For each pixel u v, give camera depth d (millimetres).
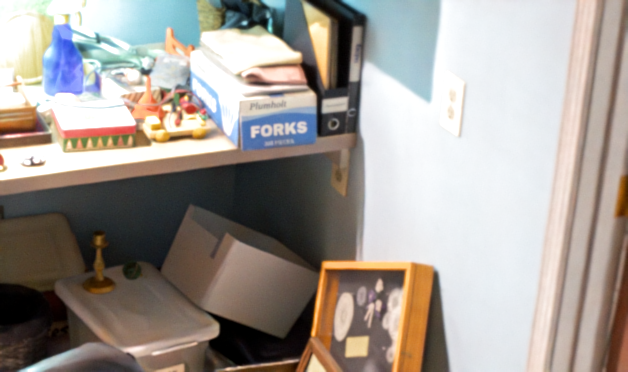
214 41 3641
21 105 3531
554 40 2803
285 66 3517
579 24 2697
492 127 3051
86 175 3394
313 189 3890
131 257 4362
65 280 3884
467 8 3072
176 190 4322
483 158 3100
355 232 3700
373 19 3456
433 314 3392
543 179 2906
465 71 3116
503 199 3051
